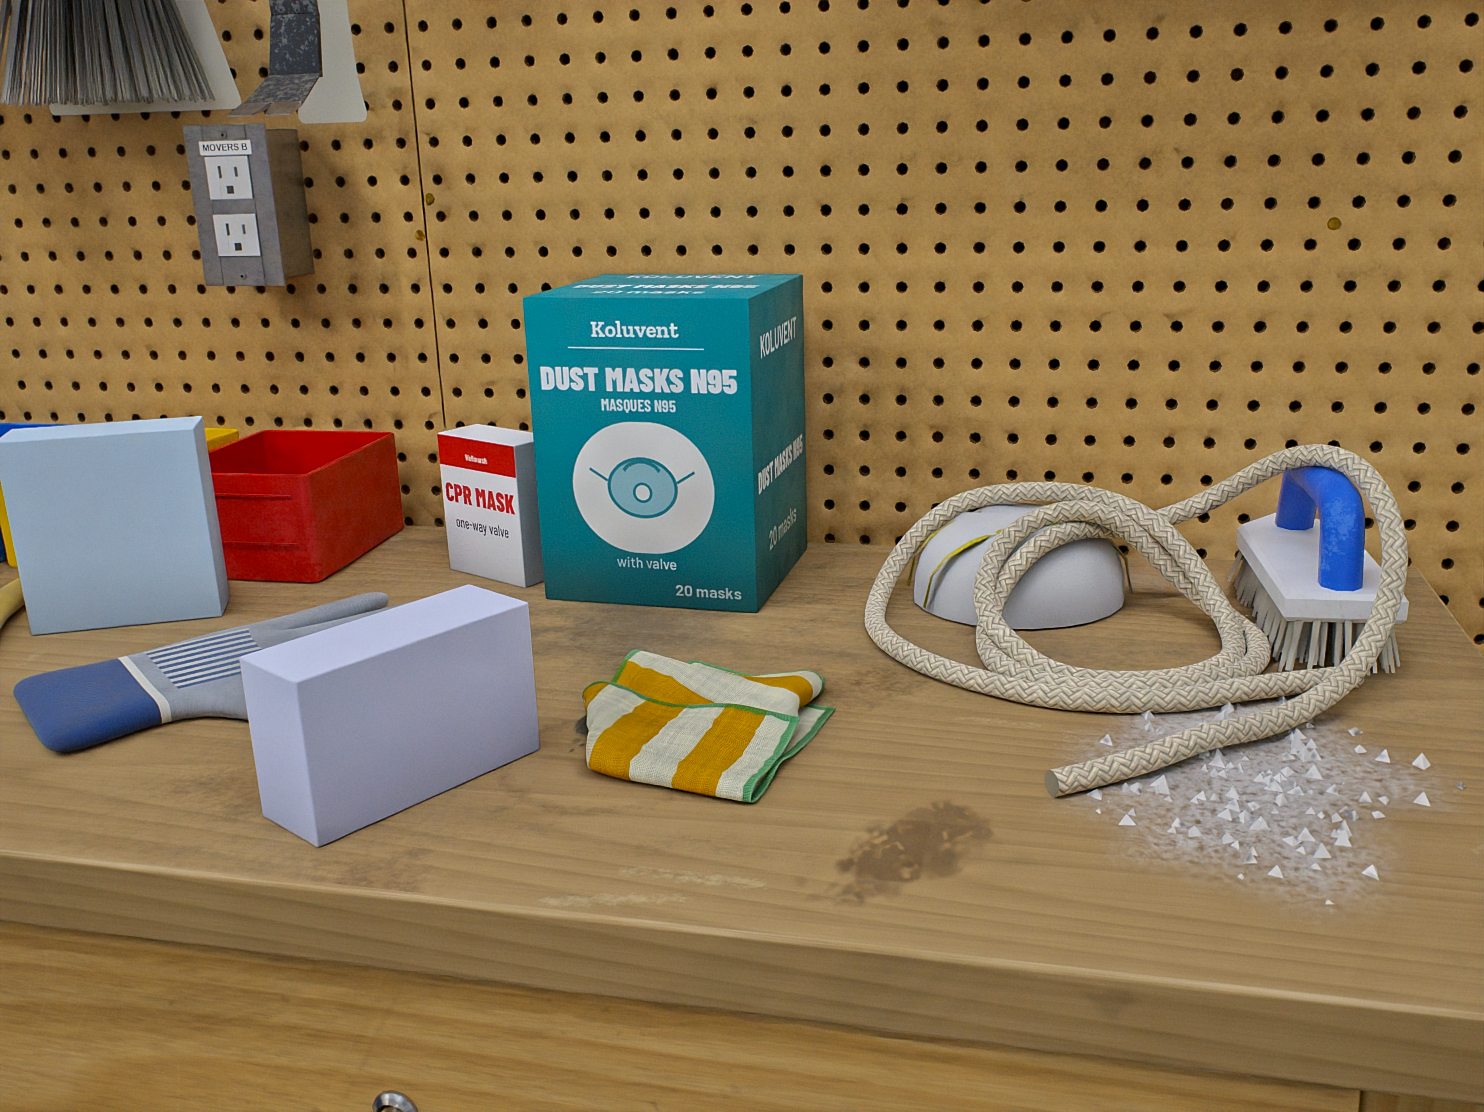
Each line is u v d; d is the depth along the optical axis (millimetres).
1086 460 910
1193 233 852
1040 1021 476
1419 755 615
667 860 545
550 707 695
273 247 949
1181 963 469
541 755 641
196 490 818
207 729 681
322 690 550
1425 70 796
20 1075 623
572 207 941
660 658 701
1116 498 795
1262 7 806
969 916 500
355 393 1023
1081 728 653
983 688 688
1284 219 838
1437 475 862
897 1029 491
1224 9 811
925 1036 503
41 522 802
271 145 940
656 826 572
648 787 607
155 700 684
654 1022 530
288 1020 575
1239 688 664
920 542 836
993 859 539
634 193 928
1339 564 699
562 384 810
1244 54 816
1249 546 788
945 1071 506
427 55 933
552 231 949
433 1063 563
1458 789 584
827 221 903
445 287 985
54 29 935
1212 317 865
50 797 614
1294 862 530
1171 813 570
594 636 792
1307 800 578
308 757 550
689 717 647
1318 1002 450
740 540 810
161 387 1093
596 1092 547
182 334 1043
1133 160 848
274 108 879
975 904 508
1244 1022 458
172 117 991
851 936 490
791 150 895
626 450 812
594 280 883
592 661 755
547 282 961
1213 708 671
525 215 950
